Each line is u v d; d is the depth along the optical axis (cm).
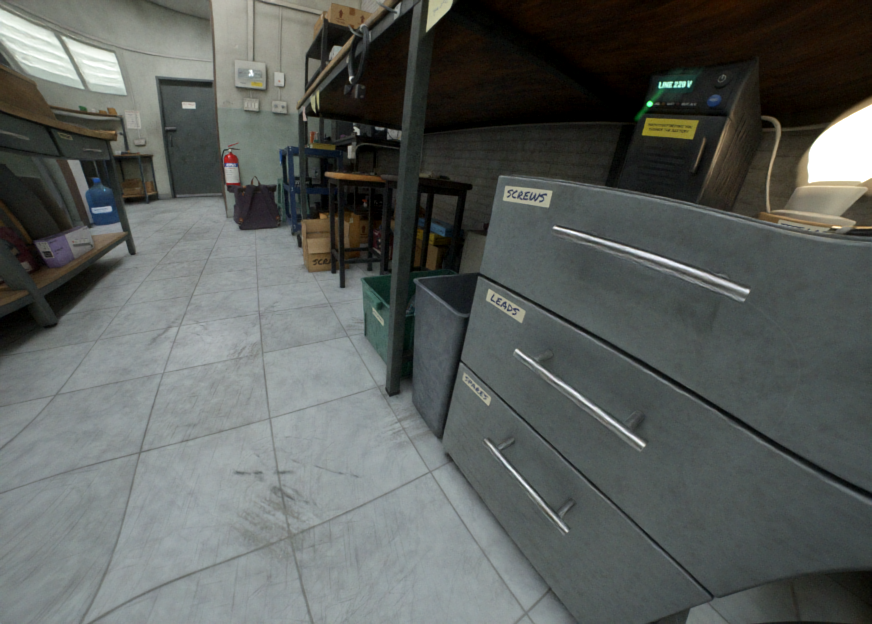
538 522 36.5
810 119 45.7
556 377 26.5
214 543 38.8
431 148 183.0
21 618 28.4
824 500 13.2
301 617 32.7
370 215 151.6
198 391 67.8
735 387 16.7
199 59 341.7
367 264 167.4
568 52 50.4
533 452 35.8
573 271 27.2
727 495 17.3
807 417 13.3
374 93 104.0
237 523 42.6
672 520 21.1
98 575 31.4
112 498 40.1
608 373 25.6
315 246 148.0
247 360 82.0
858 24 30.6
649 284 21.3
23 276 70.2
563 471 31.8
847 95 41.6
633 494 24.4
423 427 68.5
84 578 31.0
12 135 70.4
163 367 73.0
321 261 155.6
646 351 22.3
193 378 71.6
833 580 41.0
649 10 31.5
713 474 18.2
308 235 160.0
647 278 21.4
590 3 33.2
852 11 29.2
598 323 25.8
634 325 22.9
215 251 173.3
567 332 29.0
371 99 113.8
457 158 162.3
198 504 43.7
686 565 20.0
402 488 53.7
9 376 58.5
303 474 53.3
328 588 36.8
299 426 63.8
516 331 35.3
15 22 260.4
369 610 35.0
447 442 56.1
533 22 42.0
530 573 41.4
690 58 39.6
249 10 197.5
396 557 42.3
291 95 257.4
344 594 36.4
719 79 21.6
